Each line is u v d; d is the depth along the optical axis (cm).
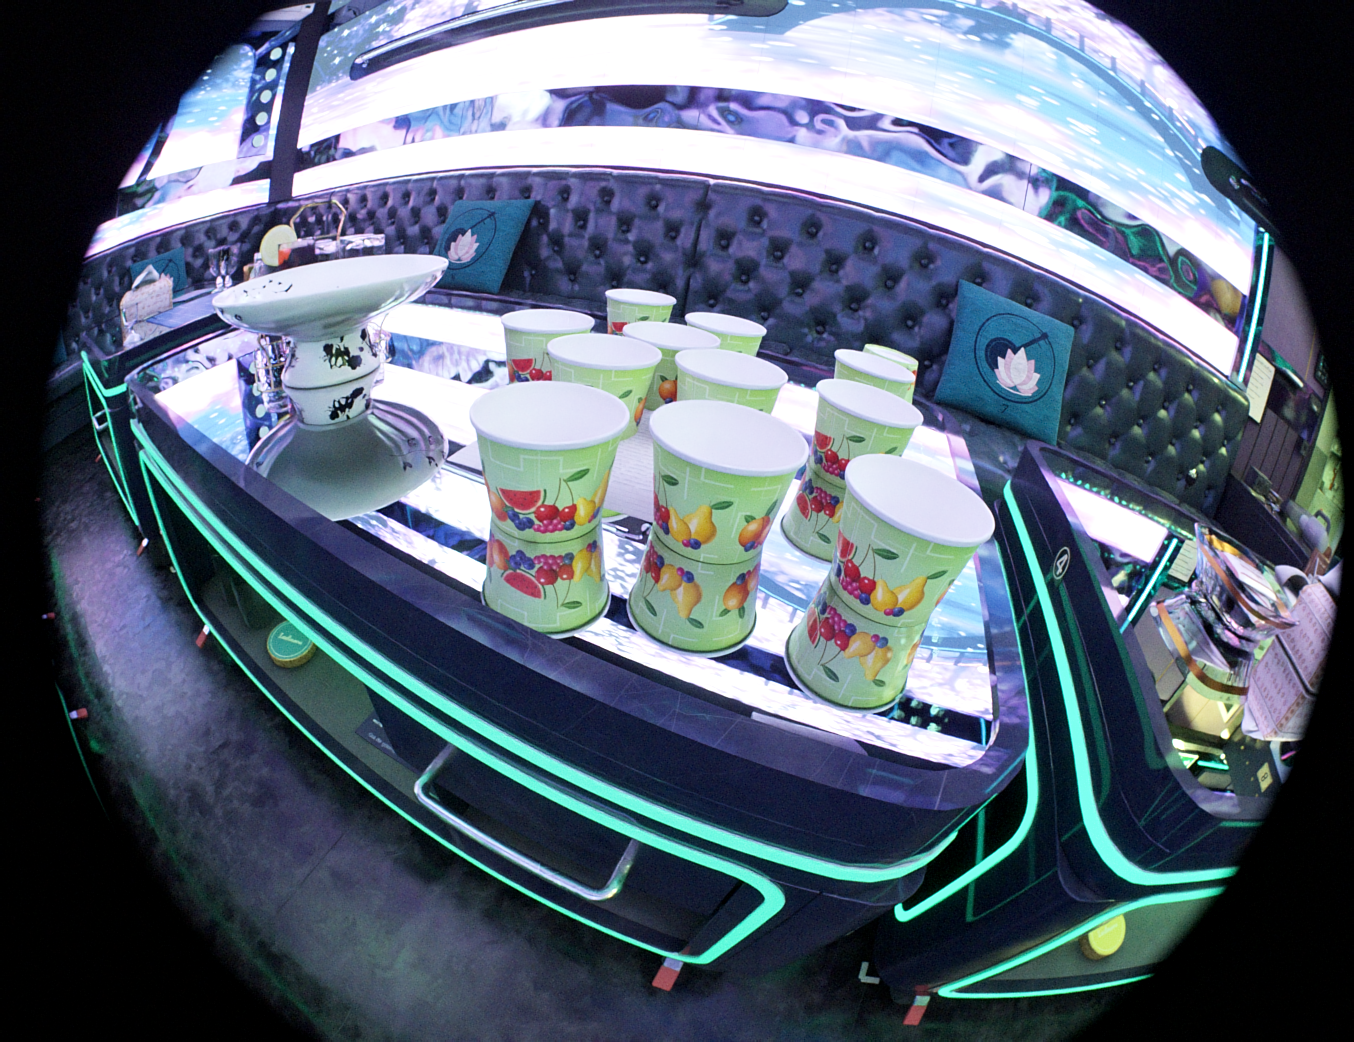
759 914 28.4
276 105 186.3
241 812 50.8
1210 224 95.8
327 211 216.7
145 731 51.0
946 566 26.3
